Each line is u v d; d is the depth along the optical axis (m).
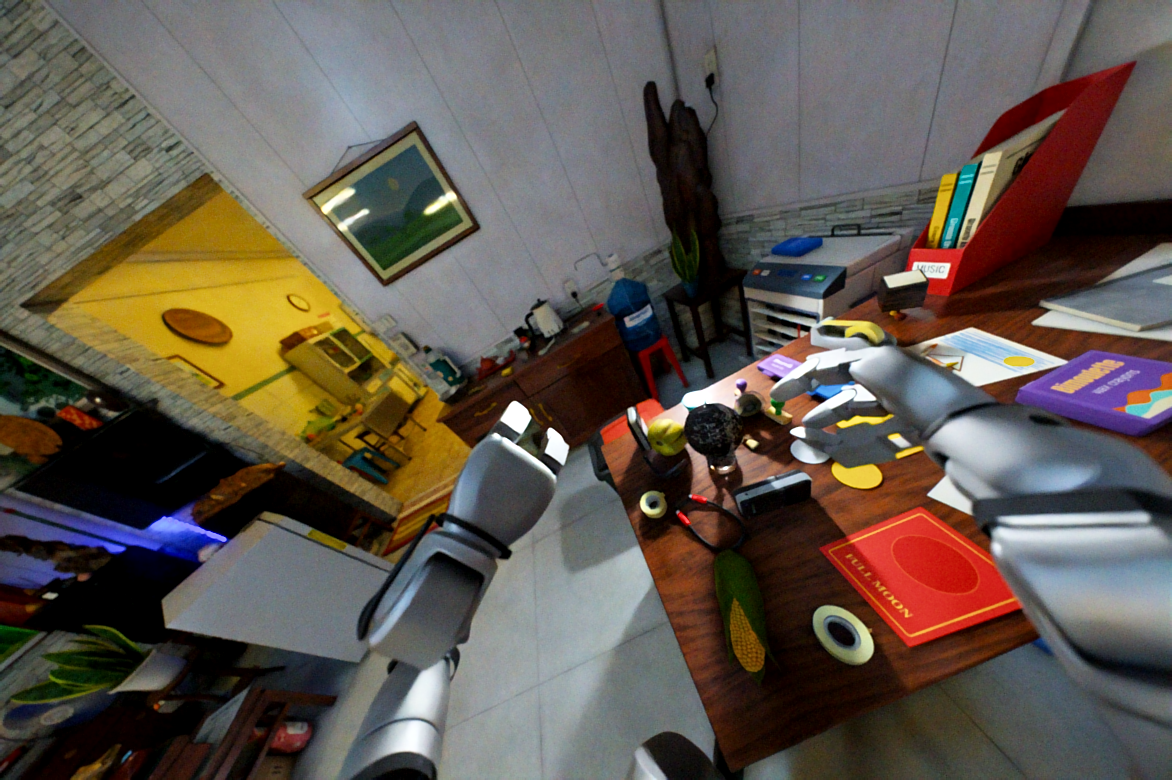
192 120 1.102
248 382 3.094
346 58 1.108
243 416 1.803
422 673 0.232
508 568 1.505
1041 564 0.113
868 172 0.872
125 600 1.613
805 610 0.371
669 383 2.070
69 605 1.515
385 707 0.206
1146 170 0.513
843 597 0.363
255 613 1.211
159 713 1.575
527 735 0.956
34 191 1.103
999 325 0.534
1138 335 0.423
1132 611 0.097
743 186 1.322
